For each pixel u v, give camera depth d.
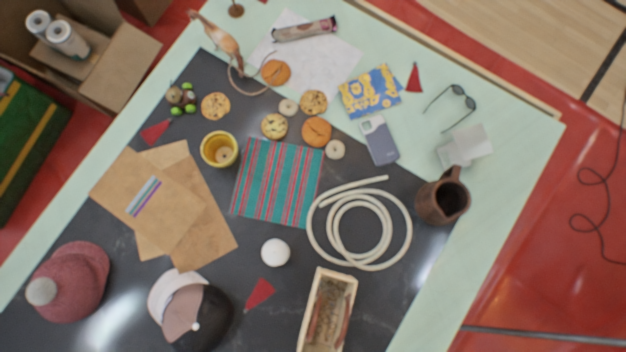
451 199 1.199
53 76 2.265
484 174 1.253
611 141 2.176
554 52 2.289
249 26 1.364
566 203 2.107
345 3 1.381
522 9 2.348
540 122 1.288
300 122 1.291
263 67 1.312
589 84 2.247
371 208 1.232
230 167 1.261
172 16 2.348
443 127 1.286
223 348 1.149
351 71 1.328
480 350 1.958
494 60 2.280
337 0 1.384
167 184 1.247
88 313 1.145
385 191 1.242
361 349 1.147
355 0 1.489
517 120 1.289
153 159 1.266
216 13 1.375
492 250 1.204
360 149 1.271
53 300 1.057
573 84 2.248
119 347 1.151
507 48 2.296
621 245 2.060
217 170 1.259
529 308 1.998
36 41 2.161
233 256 1.203
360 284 1.185
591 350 1.956
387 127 1.271
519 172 1.254
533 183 1.246
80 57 2.014
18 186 2.061
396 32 1.357
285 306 1.173
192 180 1.250
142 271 1.196
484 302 2.005
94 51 2.066
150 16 2.267
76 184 1.253
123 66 1.940
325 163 1.262
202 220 1.224
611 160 2.154
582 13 2.340
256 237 1.215
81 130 2.205
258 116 1.296
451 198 1.197
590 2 2.355
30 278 1.193
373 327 1.159
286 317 1.166
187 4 2.365
